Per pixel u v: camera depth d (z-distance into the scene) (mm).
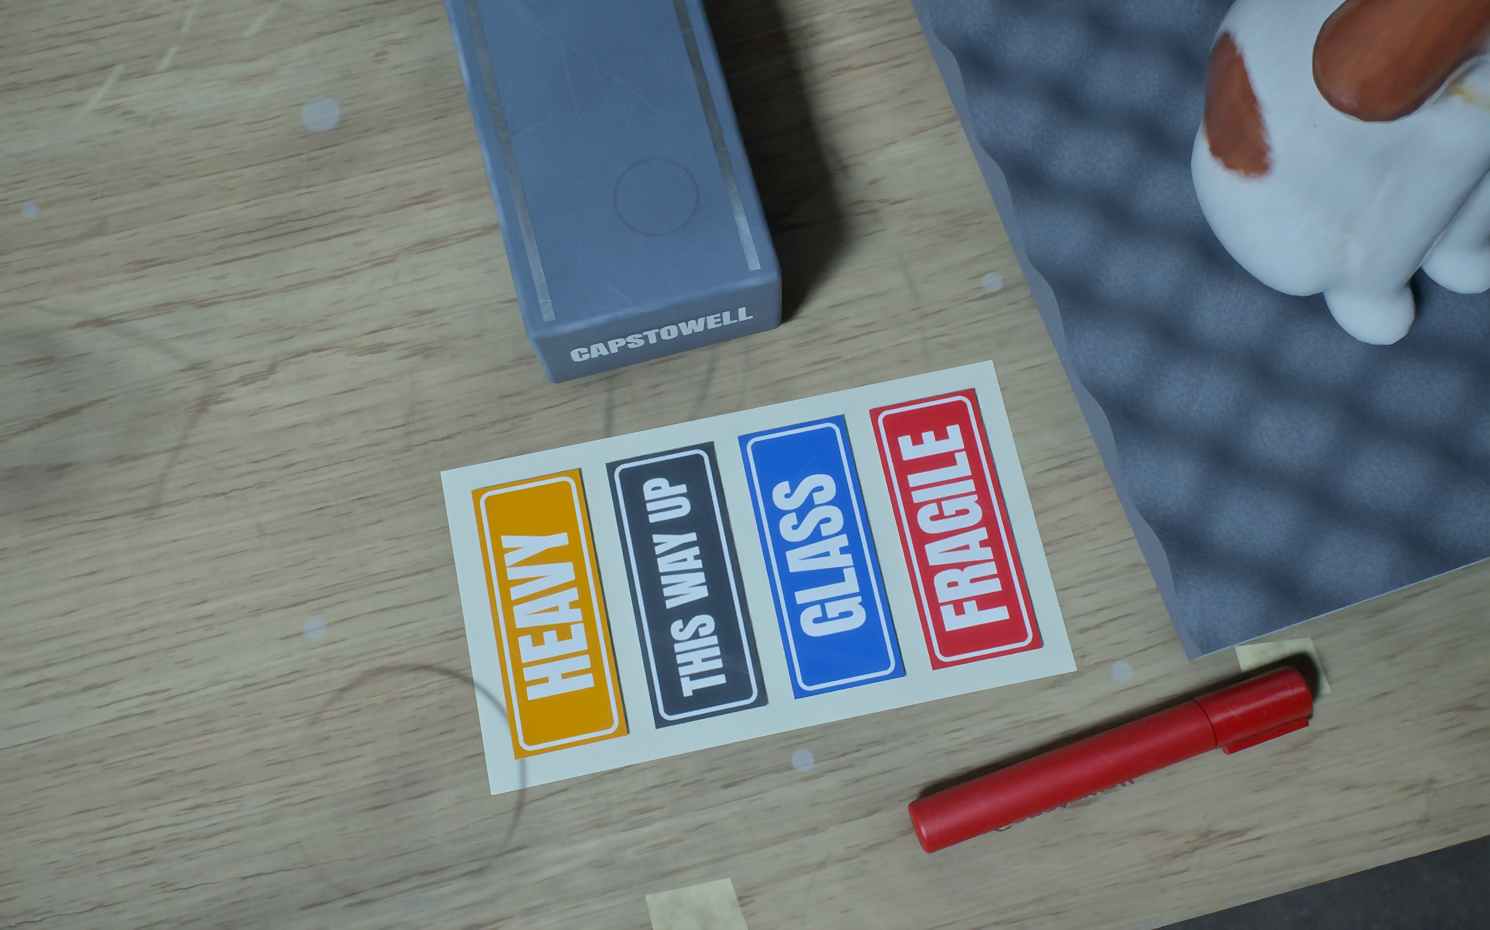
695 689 521
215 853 511
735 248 505
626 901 505
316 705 523
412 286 565
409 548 538
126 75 590
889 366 554
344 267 567
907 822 510
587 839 510
